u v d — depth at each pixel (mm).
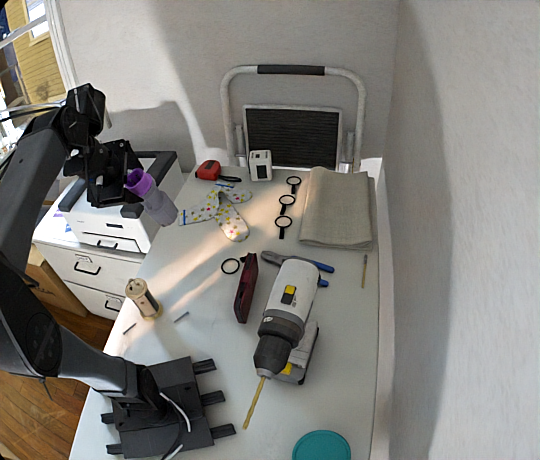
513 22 180
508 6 179
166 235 844
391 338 653
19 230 210
